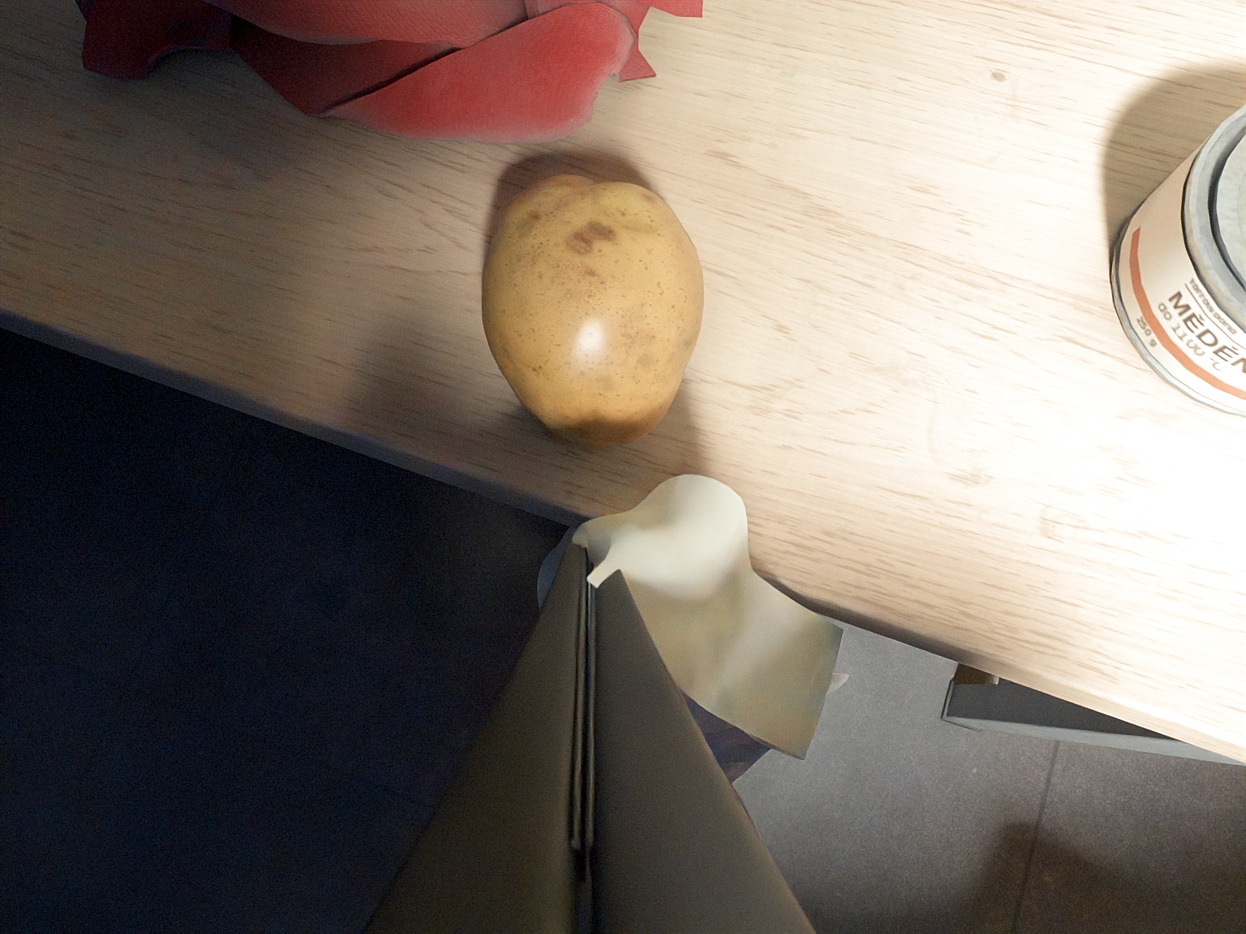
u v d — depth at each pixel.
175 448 1.242
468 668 1.159
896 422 0.311
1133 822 1.093
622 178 0.337
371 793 1.125
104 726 1.154
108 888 1.107
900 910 1.077
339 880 1.102
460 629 1.171
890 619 0.296
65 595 1.196
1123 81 0.341
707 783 0.151
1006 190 0.331
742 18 0.352
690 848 0.141
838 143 0.338
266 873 1.106
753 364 0.318
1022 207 0.329
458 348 0.322
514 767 0.155
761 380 0.316
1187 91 0.339
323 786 1.129
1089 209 0.328
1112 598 0.295
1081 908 1.072
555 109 0.309
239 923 1.093
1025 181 0.332
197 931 1.093
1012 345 0.317
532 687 0.170
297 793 1.128
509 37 0.299
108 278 0.333
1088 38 0.346
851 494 0.305
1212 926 1.064
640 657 0.175
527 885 0.138
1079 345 0.316
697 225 0.331
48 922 1.100
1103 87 0.340
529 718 0.164
